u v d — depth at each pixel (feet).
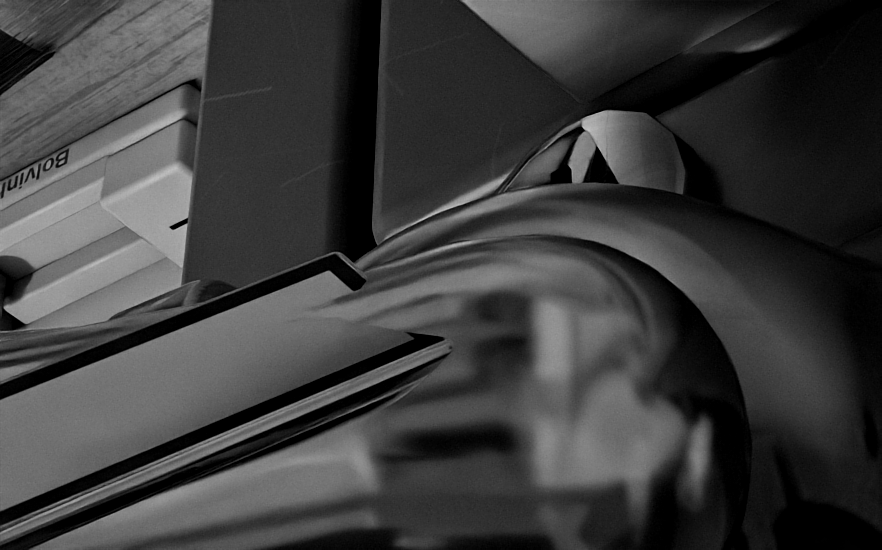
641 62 0.632
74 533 0.293
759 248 0.391
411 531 0.301
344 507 0.300
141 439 0.288
